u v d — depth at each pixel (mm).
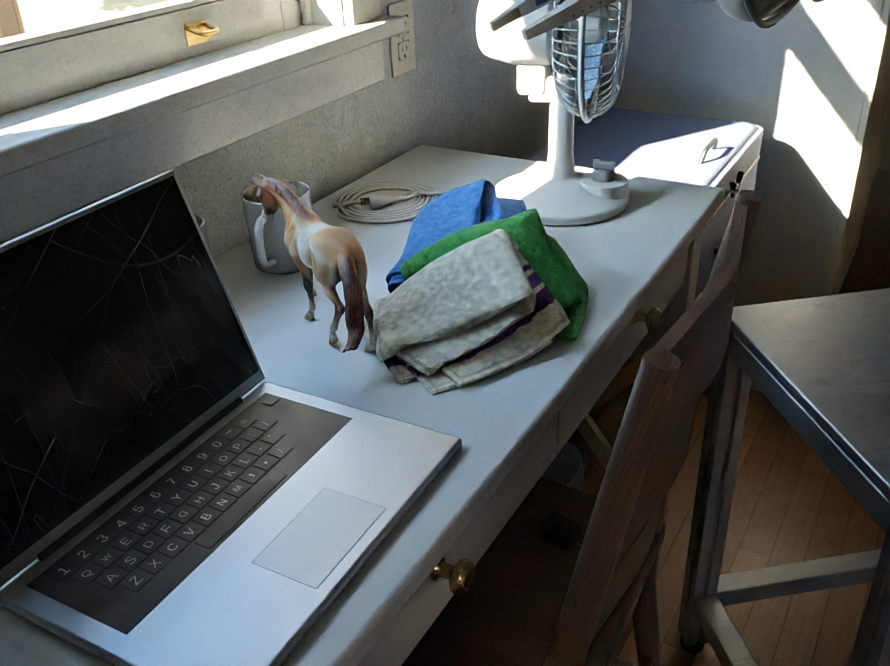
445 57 1559
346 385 855
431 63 1522
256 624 584
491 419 796
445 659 930
